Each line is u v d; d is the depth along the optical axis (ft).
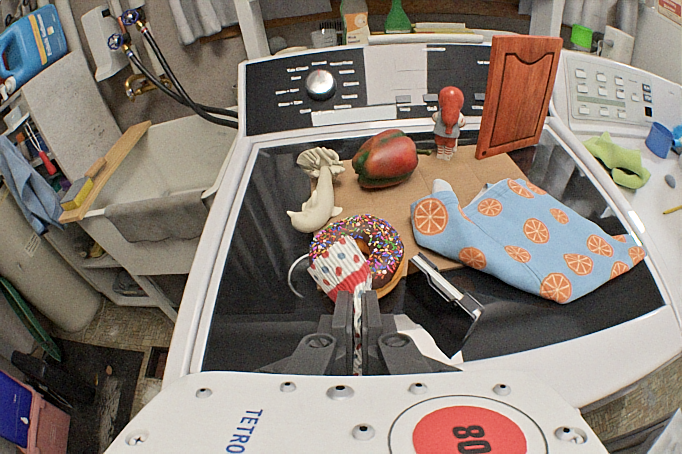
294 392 0.201
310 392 0.202
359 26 2.454
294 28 3.052
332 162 1.389
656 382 2.595
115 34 2.373
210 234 1.363
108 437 3.126
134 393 3.686
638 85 1.684
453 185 1.417
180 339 1.021
